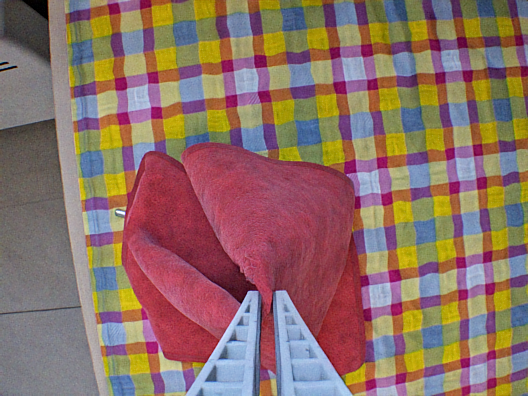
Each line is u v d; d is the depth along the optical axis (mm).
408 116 263
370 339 268
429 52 262
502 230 268
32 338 992
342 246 235
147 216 237
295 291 200
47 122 973
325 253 222
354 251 256
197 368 264
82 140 255
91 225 257
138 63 254
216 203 210
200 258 246
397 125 263
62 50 253
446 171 266
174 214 241
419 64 262
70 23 251
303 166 242
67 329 995
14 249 981
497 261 270
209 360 110
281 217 197
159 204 239
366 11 259
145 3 253
